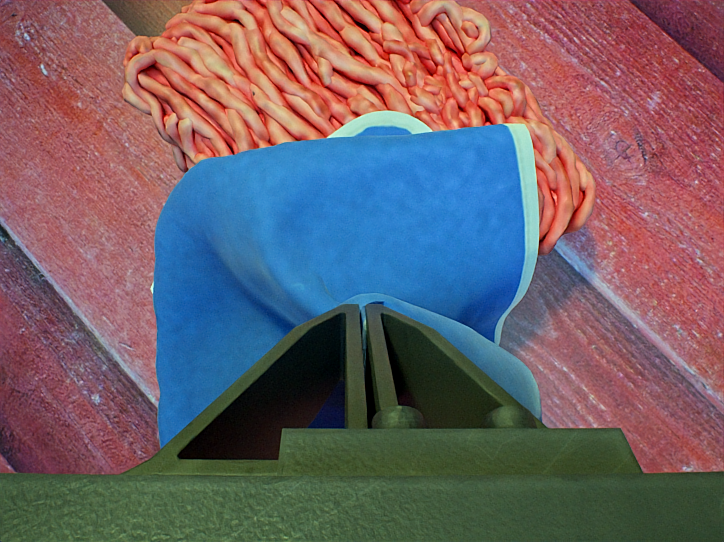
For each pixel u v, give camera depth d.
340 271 0.148
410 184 0.144
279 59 0.169
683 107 0.198
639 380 0.188
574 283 0.193
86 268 0.205
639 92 0.199
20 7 0.219
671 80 0.199
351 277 0.148
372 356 0.073
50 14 0.218
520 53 0.204
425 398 0.088
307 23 0.165
